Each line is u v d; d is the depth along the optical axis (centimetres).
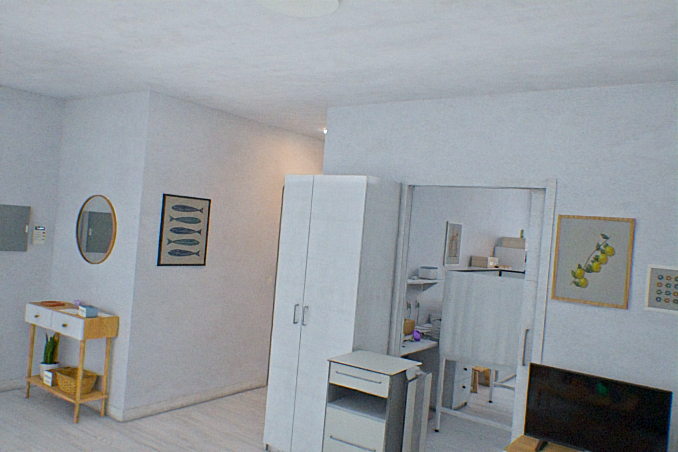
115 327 452.8
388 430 324.8
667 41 255.4
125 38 318.5
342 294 377.8
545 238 347.3
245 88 414.0
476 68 319.3
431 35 273.0
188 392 498.9
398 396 332.6
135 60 362.9
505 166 365.4
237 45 314.1
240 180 531.7
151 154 451.2
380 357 361.0
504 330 451.4
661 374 308.4
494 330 457.0
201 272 501.3
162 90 444.0
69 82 443.4
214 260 512.6
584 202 335.9
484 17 245.7
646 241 315.7
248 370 558.4
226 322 529.9
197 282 498.4
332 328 381.4
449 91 374.1
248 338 555.2
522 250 722.9
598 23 241.8
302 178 403.3
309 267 395.6
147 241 453.9
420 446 340.8
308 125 543.4
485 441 471.6
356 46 298.7
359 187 373.8
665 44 259.2
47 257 519.3
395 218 404.6
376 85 374.5
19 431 411.3
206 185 499.0
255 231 552.7
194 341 500.4
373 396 366.5
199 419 466.7
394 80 358.6
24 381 509.2
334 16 259.1
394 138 415.8
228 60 345.1
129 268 451.1
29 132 498.7
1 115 479.3
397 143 414.1
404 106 412.1
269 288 574.8
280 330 408.8
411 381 322.2
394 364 345.2
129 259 451.7
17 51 365.2
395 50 299.8
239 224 534.6
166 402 478.8
